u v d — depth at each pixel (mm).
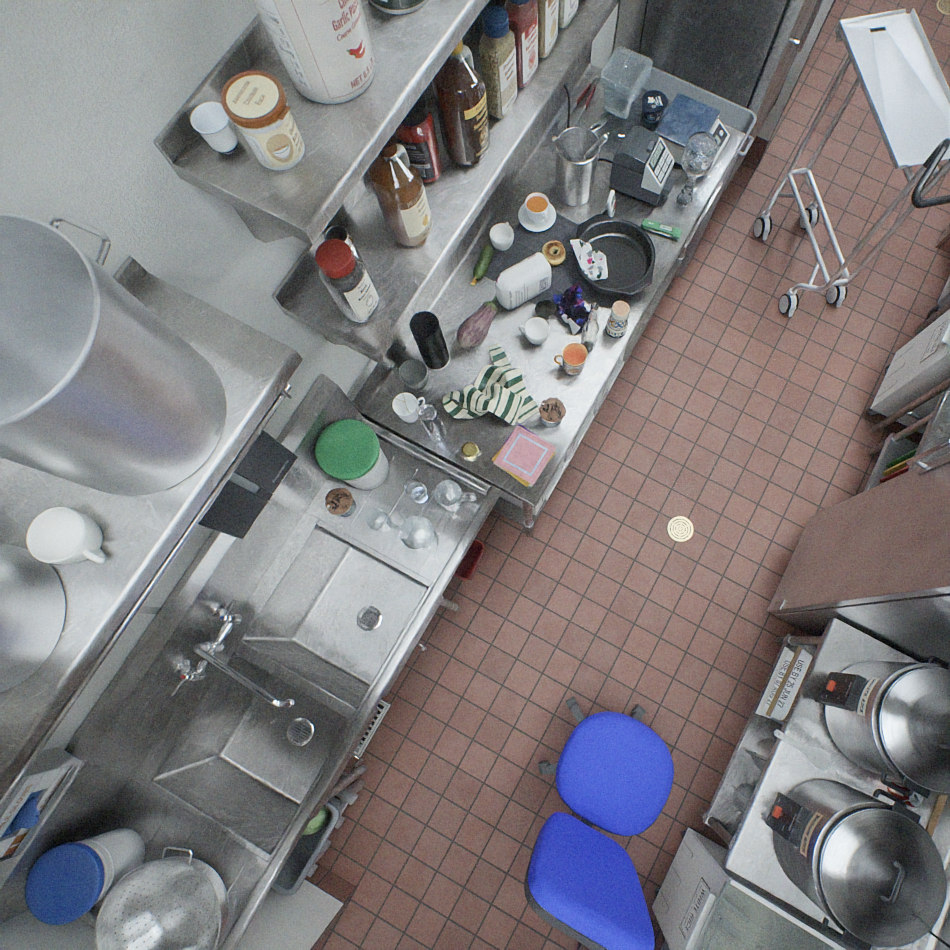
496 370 1754
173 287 921
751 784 2259
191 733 1642
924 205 1906
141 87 795
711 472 2695
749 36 1975
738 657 2525
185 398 773
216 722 1755
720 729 2463
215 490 966
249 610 1664
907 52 2068
